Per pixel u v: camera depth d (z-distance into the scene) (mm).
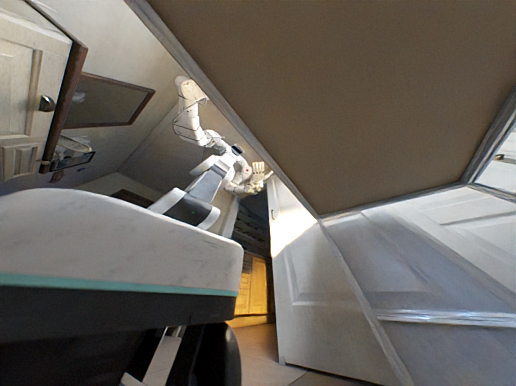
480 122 426
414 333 430
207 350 240
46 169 775
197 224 407
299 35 292
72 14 526
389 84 355
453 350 378
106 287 151
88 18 562
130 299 161
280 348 570
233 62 327
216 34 293
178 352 238
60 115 538
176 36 296
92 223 173
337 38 295
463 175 597
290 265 834
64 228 154
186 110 555
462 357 365
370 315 454
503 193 518
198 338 237
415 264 547
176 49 297
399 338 438
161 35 278
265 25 283
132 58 827
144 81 1047
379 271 589
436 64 325
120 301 154
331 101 387
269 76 346
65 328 122
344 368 450
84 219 170
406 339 430
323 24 280
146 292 175
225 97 383
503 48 303
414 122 429
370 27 283
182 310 191
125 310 153
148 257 195
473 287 437
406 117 417
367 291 562
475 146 490
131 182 2678
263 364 532
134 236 198
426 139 472
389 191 692
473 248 582
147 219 225
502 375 326
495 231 586
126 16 632
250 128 451
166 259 211
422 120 424
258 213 3839
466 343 376
